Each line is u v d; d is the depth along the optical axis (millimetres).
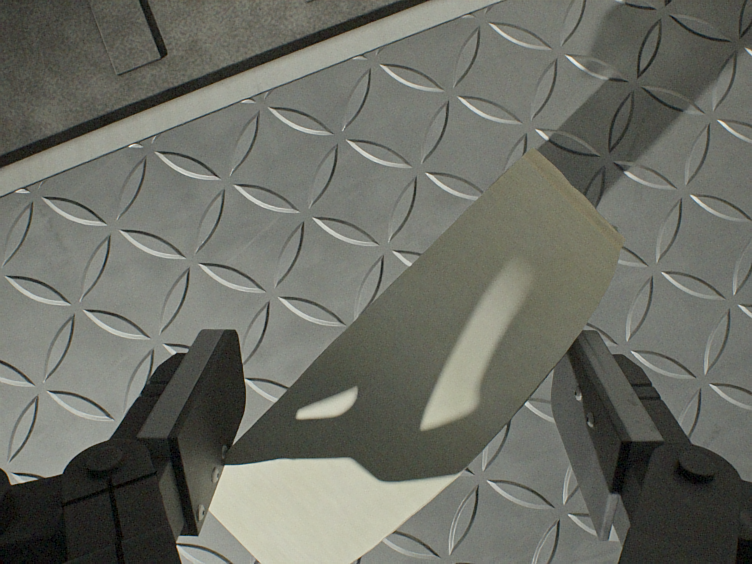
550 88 243
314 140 239
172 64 283
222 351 114
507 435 232
